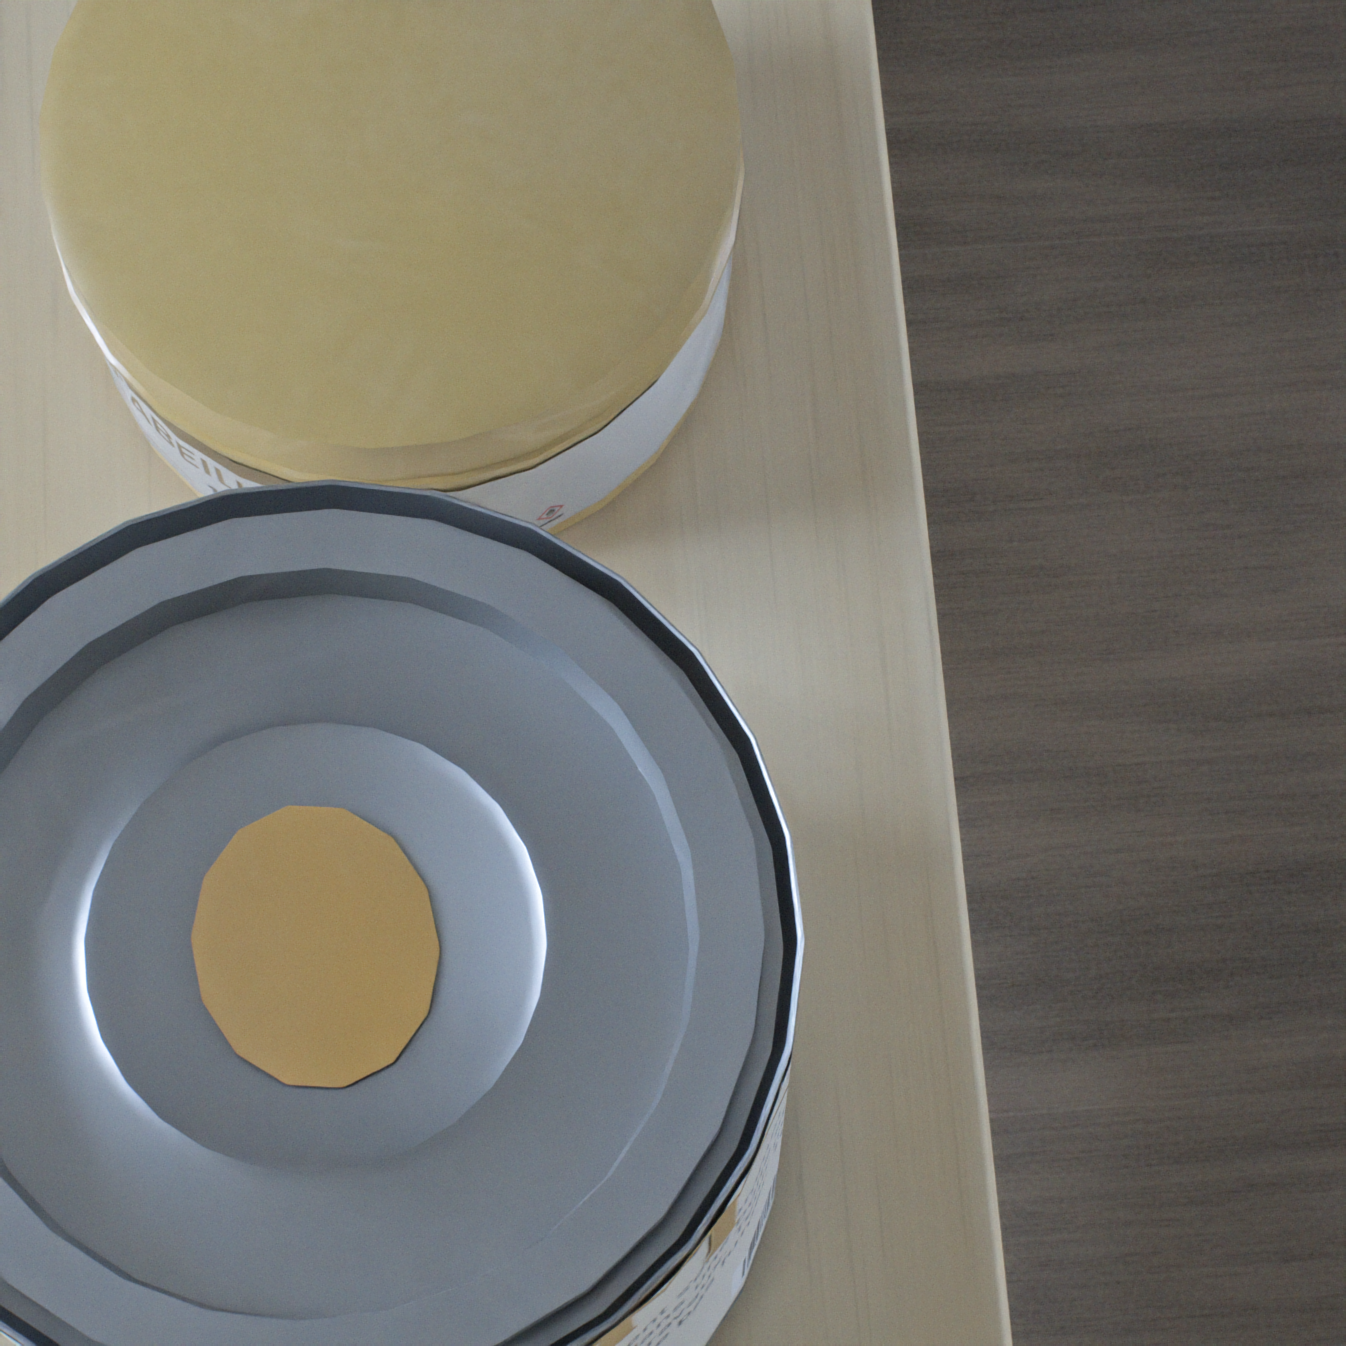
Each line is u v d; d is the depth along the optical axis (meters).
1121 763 1.524
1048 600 1.548
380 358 0.427
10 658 0.371
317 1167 0.358
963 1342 0.437
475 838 0.370
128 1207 0.358
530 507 0.455
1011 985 1.493
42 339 0.480
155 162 0.436
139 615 0.373
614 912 0.367
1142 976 1.494
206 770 0.372
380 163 0.435
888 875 0.456
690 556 0.470
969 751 1.526
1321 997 1.491
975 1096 0.447
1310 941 1.499
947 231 1.604
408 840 0.370
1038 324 1.589
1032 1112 1.476
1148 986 1.493
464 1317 0.349
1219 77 1.629
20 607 0.376
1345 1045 1.485
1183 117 1.622
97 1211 0.358
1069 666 1.538
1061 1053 1.484
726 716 0.372
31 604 0.377
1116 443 1.571
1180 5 1.641
